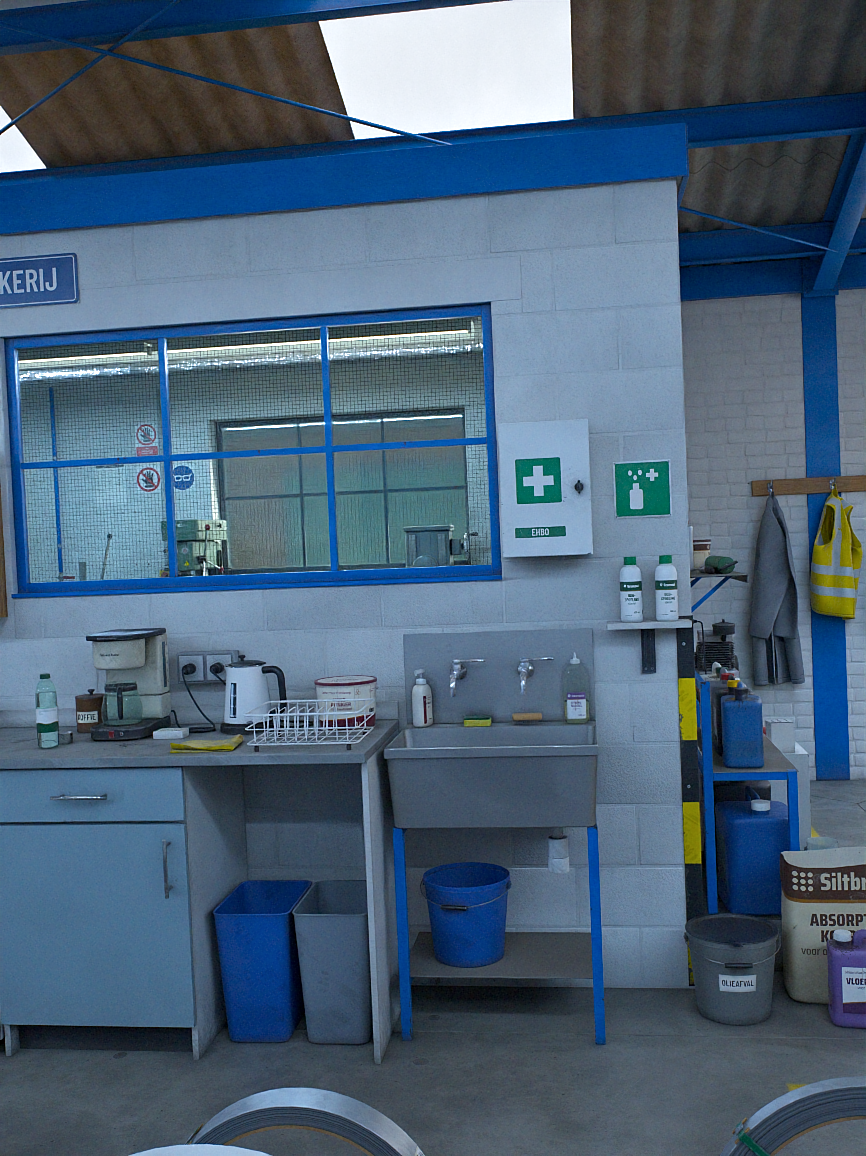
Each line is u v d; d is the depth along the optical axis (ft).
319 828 12.494
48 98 16.020
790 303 21.347
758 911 12.434
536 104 17.635
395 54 16.607
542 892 12.183
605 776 12.044
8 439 12.923
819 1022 11.054
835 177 18.790
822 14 15.582
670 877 11.987
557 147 11.733
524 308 11.967
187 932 10.706
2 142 18.537
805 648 21.551
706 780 12.283
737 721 12.370
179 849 10.685
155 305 12.518
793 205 19.539
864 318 21.182
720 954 11.004
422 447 12.326
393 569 12.381
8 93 16.979
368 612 12.325
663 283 11.764
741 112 16.983
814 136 16.918
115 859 10.777
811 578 21.147
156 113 17.522
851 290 21.193
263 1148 9.163
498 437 11.570
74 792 10.807
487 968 11.219
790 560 20.817
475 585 12.151
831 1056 10.334
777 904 12.416
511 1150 8.974
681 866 11.975
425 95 17.445
